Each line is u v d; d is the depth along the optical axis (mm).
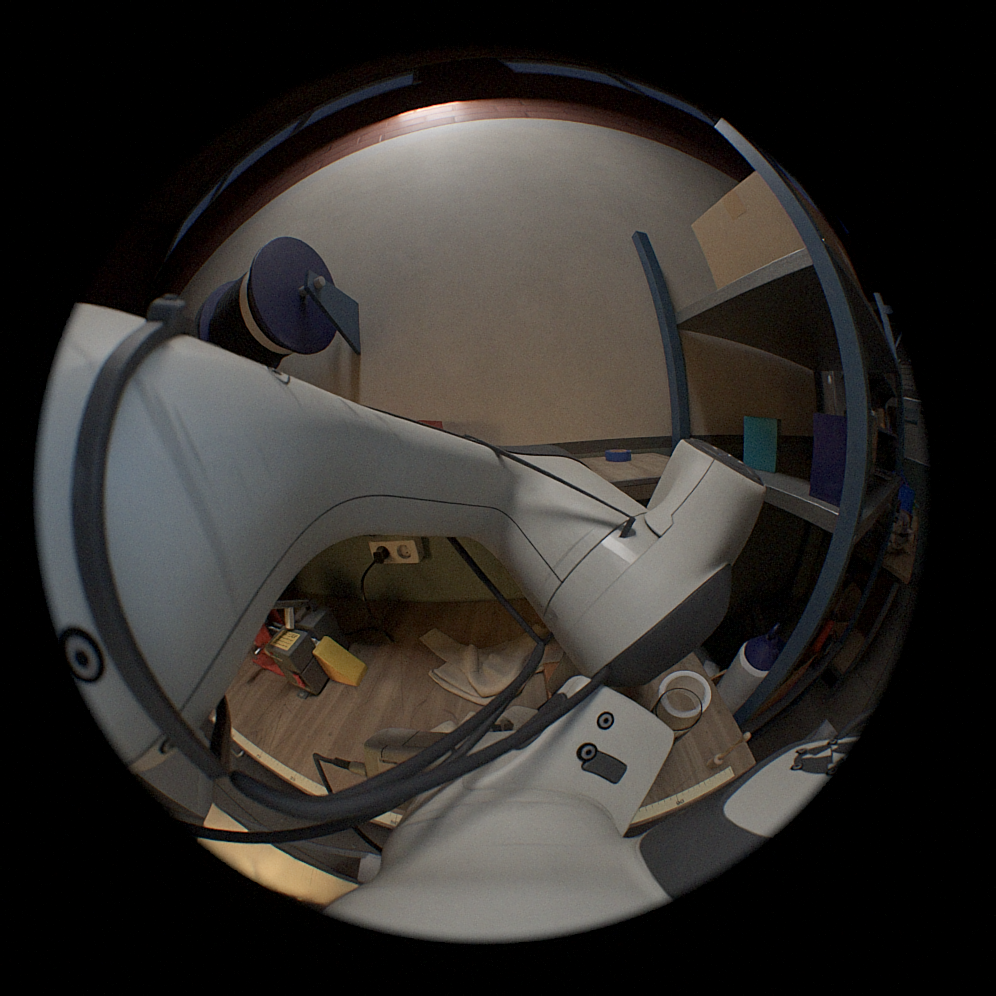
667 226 342
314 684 362
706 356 456
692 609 77
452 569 674
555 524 131
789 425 445
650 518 110
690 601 78
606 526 116
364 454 88
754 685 220
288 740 234
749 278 154
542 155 299
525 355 519
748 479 92
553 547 126
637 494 312
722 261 204
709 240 199
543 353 514
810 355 247
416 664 476
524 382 536
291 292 308
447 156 322
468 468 130
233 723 210
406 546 637
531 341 509
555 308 481
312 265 341
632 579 94
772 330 253
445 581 687
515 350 518
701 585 82
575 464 166
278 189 309
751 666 244
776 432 281
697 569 86
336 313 418
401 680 431
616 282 440
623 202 340
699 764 131
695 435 519
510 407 554
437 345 528
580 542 118
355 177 345
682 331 449
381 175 350
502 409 556
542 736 65
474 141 286
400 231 436
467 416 567
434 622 616
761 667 222
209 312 235
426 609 672
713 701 224
